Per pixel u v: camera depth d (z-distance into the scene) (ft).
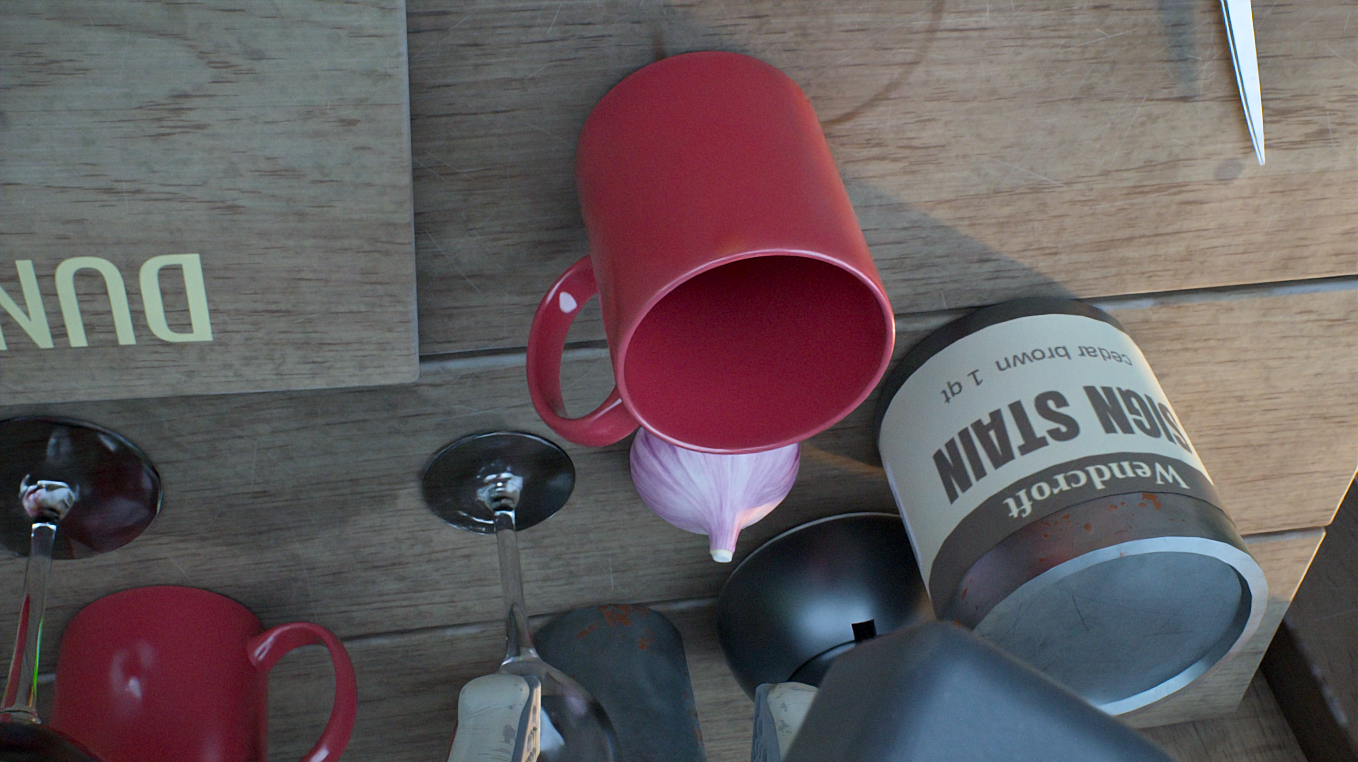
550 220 1.716
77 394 1.694
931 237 1.834
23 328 1.617
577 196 1.700
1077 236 1.874
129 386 1.699
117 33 1.405
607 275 1.482
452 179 1.654
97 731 1.866
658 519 2.106
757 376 1.622
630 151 1.523
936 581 1.820
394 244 1.627
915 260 1.855
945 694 0.373
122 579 2.001
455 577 2.116
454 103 1.589
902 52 1.642
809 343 1.618
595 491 2.043
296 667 2.192
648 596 2.221
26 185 1.499
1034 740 0.374
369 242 1.619
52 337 1.633
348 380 1.749
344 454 1.914
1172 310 1.996
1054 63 1.687
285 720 2.275
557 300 1.713
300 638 2.055
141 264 1.588
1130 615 1.769
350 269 1.640
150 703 1.889
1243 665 2.646
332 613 2.123
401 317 1.698
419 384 1.854
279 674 2.197
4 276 1.568
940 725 0.370
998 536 1.727
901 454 1.926
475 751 0.816
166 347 1.670
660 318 1.662
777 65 1.626
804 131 1.548
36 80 1.423
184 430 1.839
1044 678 0.384
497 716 0.843
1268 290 2.008
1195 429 2.175
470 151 1.634
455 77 1.568
